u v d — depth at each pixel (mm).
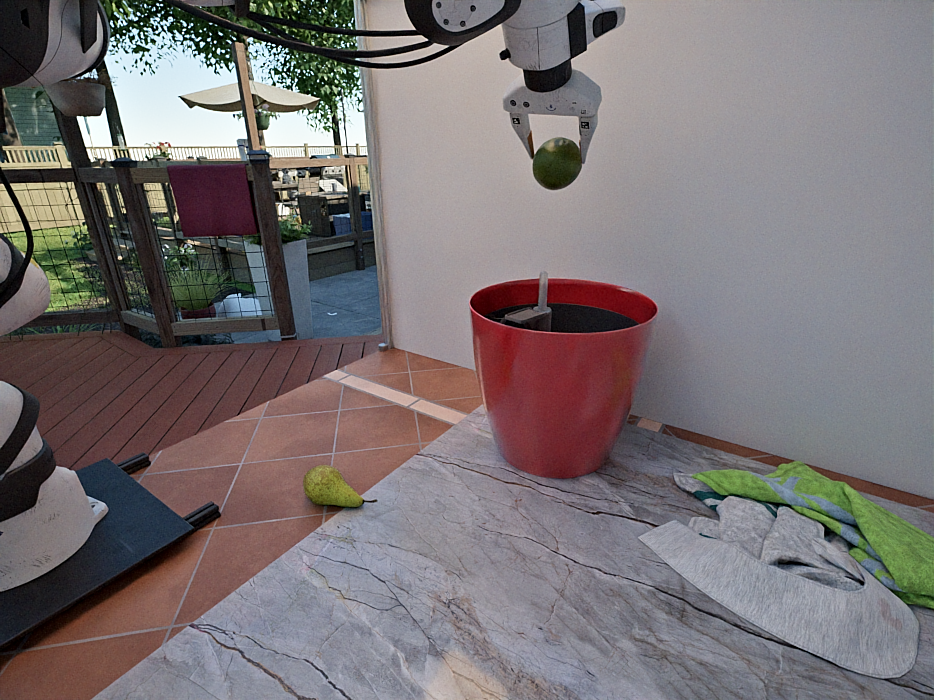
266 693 480
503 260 1032
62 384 2767
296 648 523
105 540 641
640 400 951
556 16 483
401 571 616
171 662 511
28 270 569
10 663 514
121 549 626
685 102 749
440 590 589
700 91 733
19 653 524
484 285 1082
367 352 3136
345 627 545
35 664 512
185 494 765
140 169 2859
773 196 722
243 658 513
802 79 661
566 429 713
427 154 1059
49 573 592
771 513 664
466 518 703
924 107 603
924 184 625
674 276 840
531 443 746
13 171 3097
